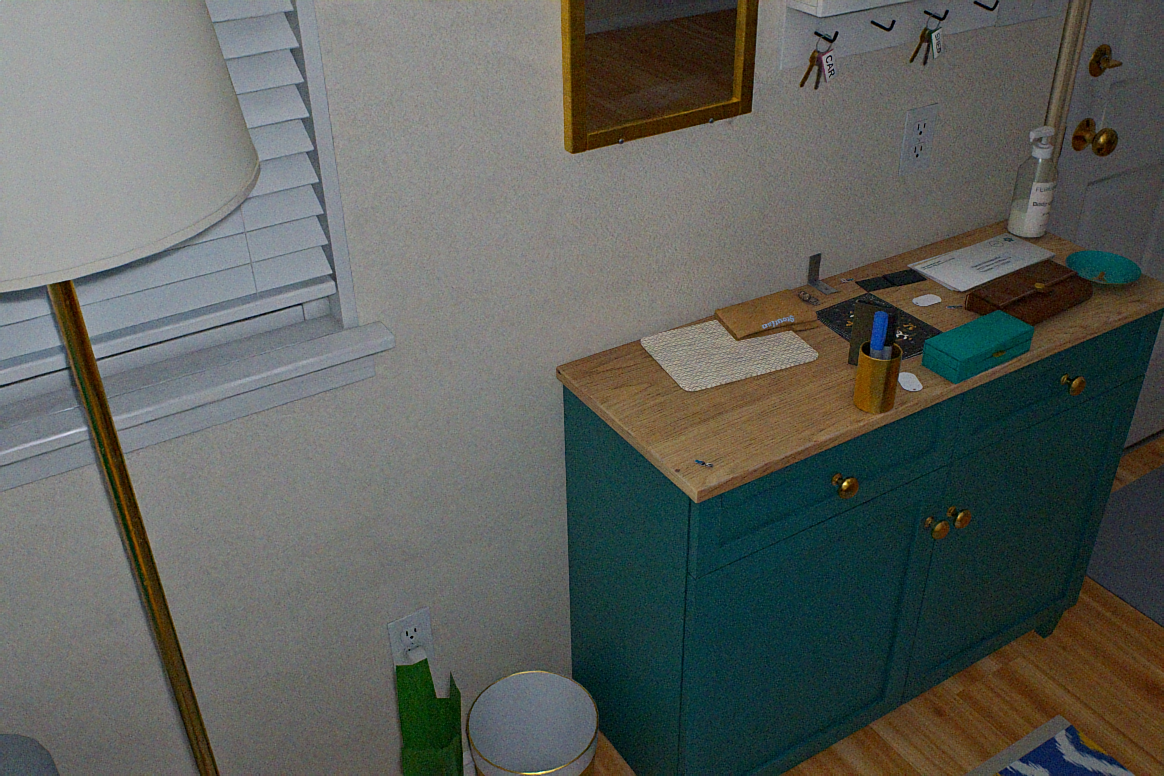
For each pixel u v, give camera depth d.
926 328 1.699
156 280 1.244
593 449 1.624
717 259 1.713
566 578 1.868
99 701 1.484
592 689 1.913
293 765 1.732
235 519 1.466
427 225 1.416
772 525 1.510
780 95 1.628
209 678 1.565
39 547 1.335
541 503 1.755
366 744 1.797
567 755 1.925
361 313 1.424
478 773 1.772
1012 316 1.644
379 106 1.308
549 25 1.377
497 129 1.406
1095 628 2.256
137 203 0.820
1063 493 1.942
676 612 1.546
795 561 1.593
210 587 1.495
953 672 2.020
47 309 1.193
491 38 1.344
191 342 1.374
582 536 1.754
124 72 0.792
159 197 0.833
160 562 1.435
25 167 0.765
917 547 1.742
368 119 1.308
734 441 1.459
